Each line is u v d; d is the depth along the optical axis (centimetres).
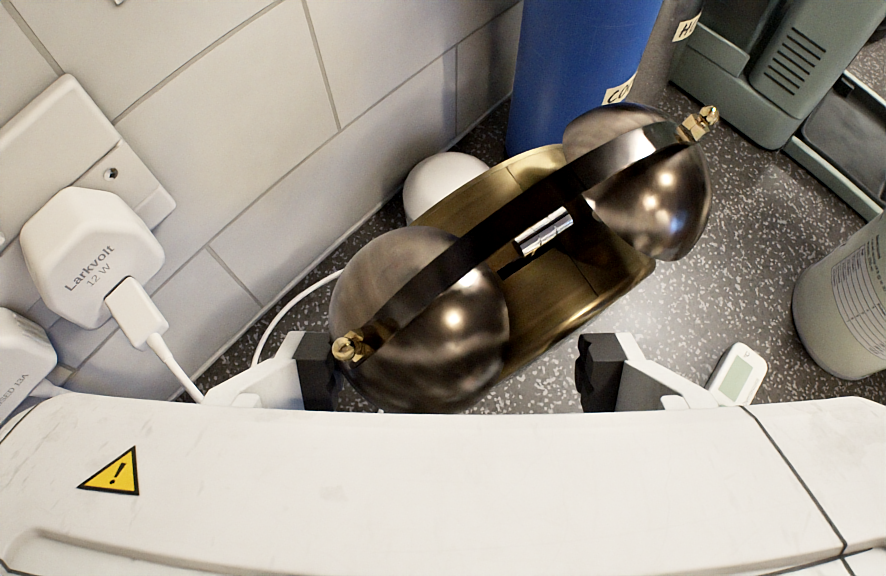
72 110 14.7
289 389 13.0
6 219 15.0
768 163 39.9
